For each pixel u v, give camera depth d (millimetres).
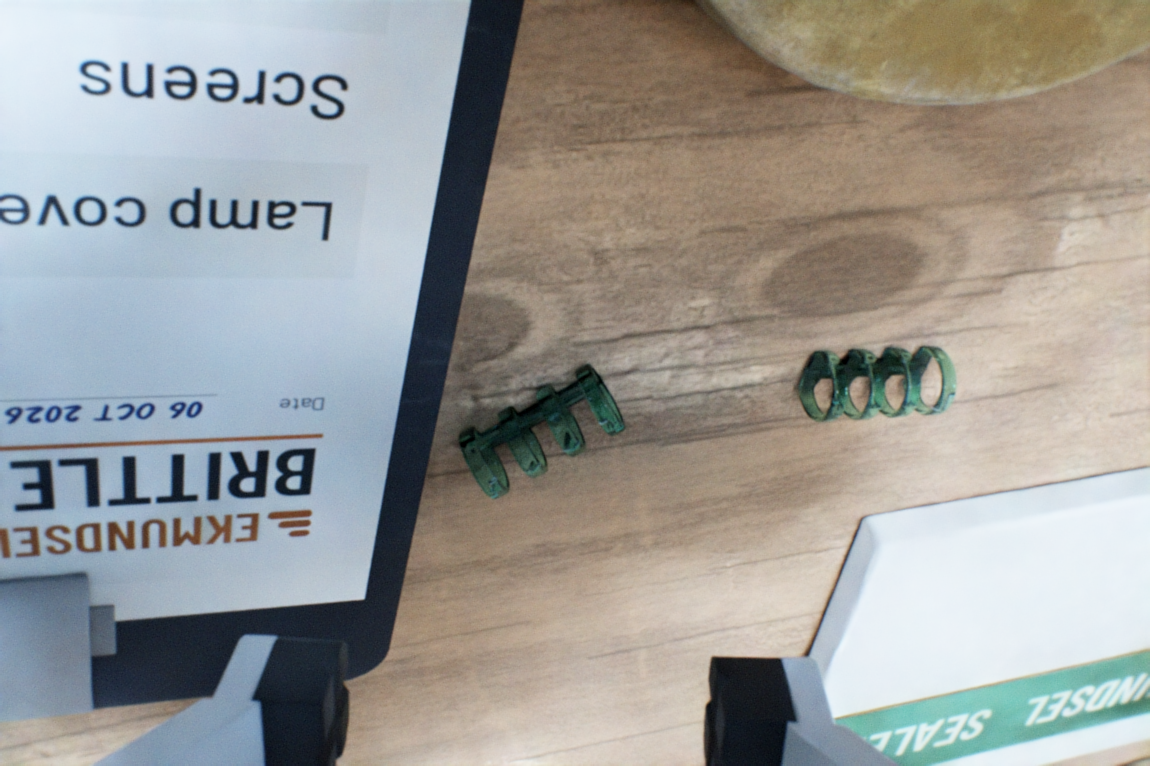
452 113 203
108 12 175
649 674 355
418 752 349
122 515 245
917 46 189
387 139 202
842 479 314
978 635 369
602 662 343
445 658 320
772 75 220
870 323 275
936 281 271
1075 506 336
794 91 224
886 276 265
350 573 278
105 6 174
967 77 197
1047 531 337
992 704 404
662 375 267
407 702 330
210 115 190
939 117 238
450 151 208
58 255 200
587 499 290
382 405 244
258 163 199
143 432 232
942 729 407
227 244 208
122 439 231
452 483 273
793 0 174
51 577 250
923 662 372
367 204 210
